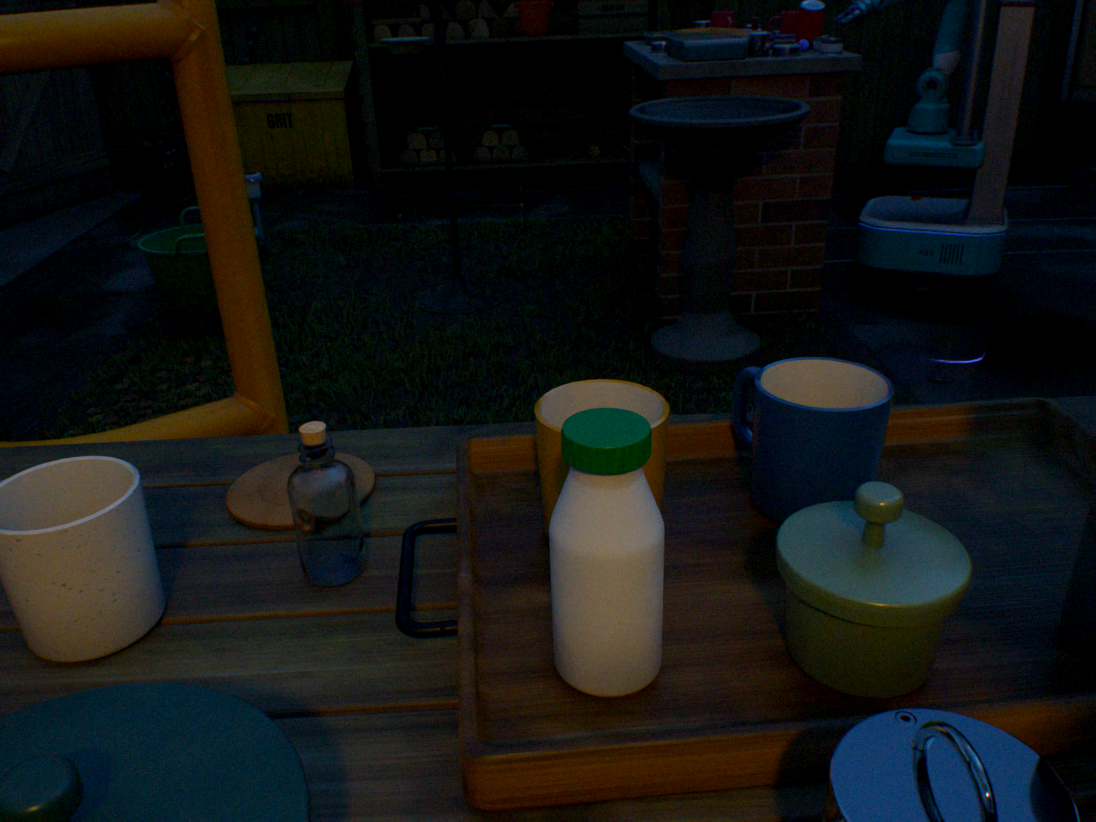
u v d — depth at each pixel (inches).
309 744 17.56
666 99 105.05
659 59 111.28
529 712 17.68
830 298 125.63
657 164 138.99
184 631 20.75
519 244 156.97
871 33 177.35
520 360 110.24
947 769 12.45
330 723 18.03
